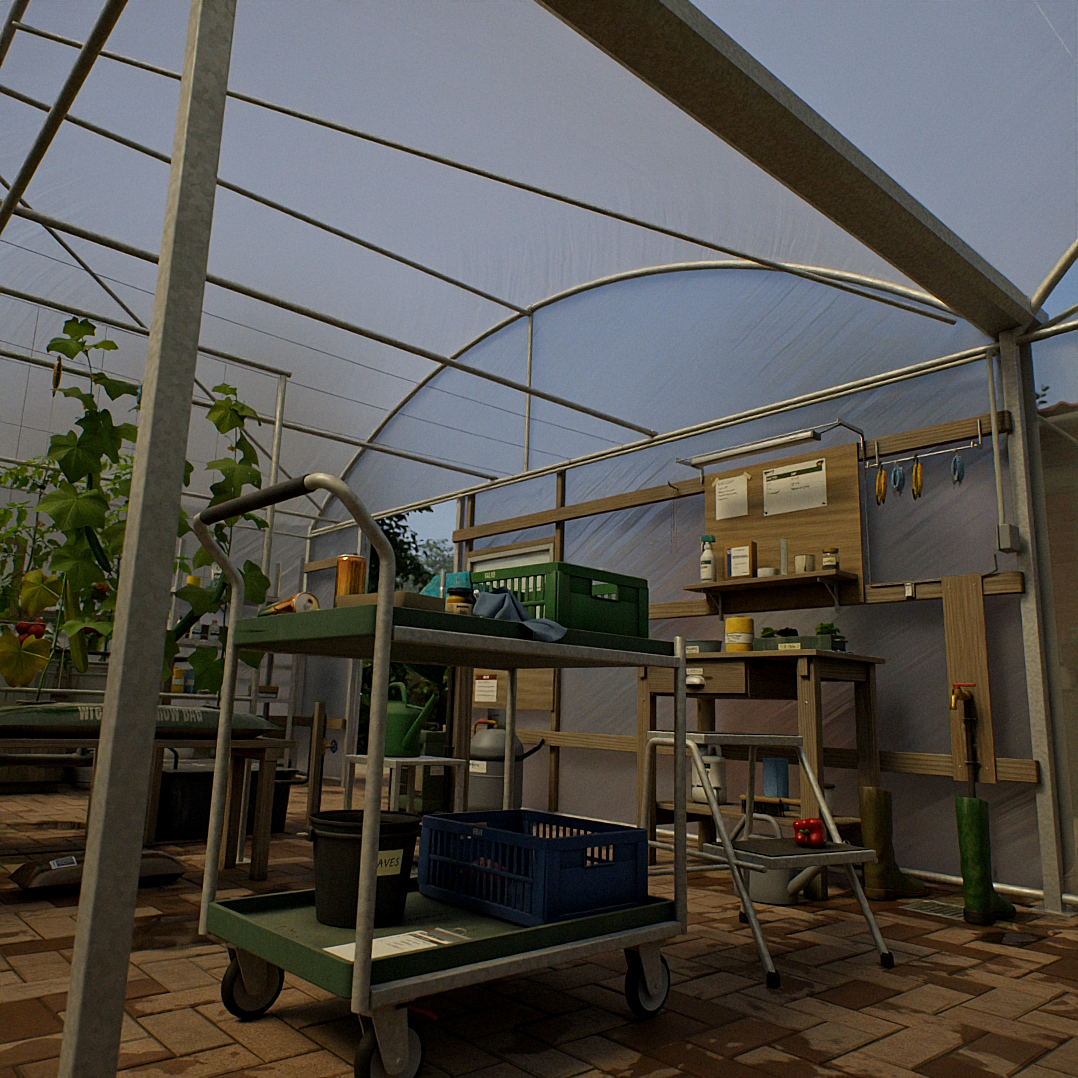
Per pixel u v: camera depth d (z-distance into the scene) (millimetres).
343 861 1589
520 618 1668
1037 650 2974
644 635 1888
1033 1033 1696
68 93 2041
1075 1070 1520
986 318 3134
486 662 1986
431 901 1826
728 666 3283
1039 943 2420
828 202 2468
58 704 2637
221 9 1222
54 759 3637
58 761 3645
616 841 1737
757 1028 1669
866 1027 1700
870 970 2088
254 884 2820
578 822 1945
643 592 1903
